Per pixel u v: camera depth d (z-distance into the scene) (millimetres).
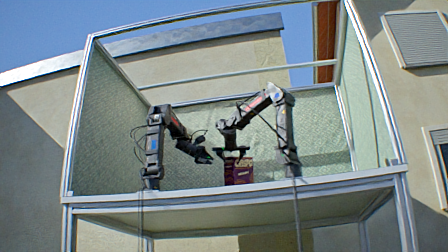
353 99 1944
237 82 2801
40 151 2924
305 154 2196
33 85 3338
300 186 1203
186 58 3023
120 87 2116
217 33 3030
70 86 3191
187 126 2455
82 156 1586
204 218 1689
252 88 2747
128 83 2218
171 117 1584
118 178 1923
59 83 3249
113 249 2383
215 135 2381
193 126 2446
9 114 3241
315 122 2279
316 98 2356
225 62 2915
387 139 1363
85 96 1685
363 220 1883
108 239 2425
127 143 2115
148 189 1327
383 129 1406
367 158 1779
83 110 1651
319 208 1626
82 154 1589
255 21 3008
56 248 2468
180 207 1253
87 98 1703
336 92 2335
